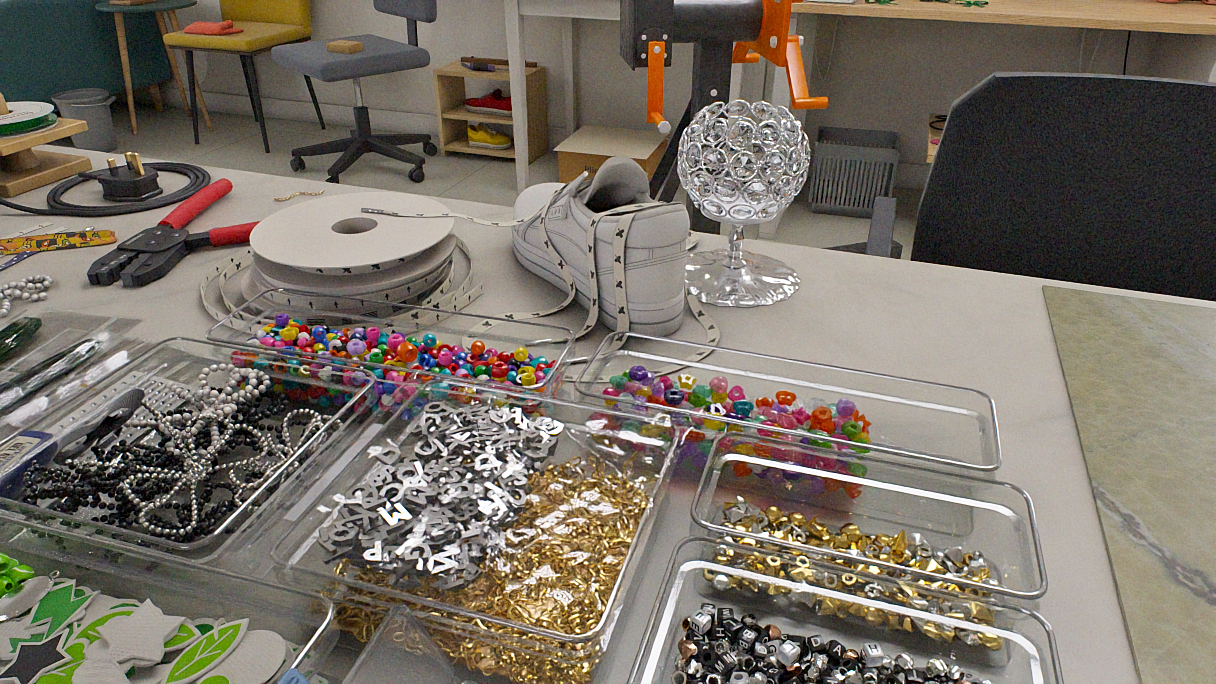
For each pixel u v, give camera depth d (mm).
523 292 680
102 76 3688
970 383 562
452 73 3275
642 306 598
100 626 329
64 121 917
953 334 622
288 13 3590
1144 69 2726
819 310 655
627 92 3352
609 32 3260
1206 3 2321
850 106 3090
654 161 3082
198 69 4018
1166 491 461
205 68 3935
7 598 349
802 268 723
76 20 3530
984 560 405
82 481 413
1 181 869
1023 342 612
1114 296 672
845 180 2823
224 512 411
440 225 653
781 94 2479
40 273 708
